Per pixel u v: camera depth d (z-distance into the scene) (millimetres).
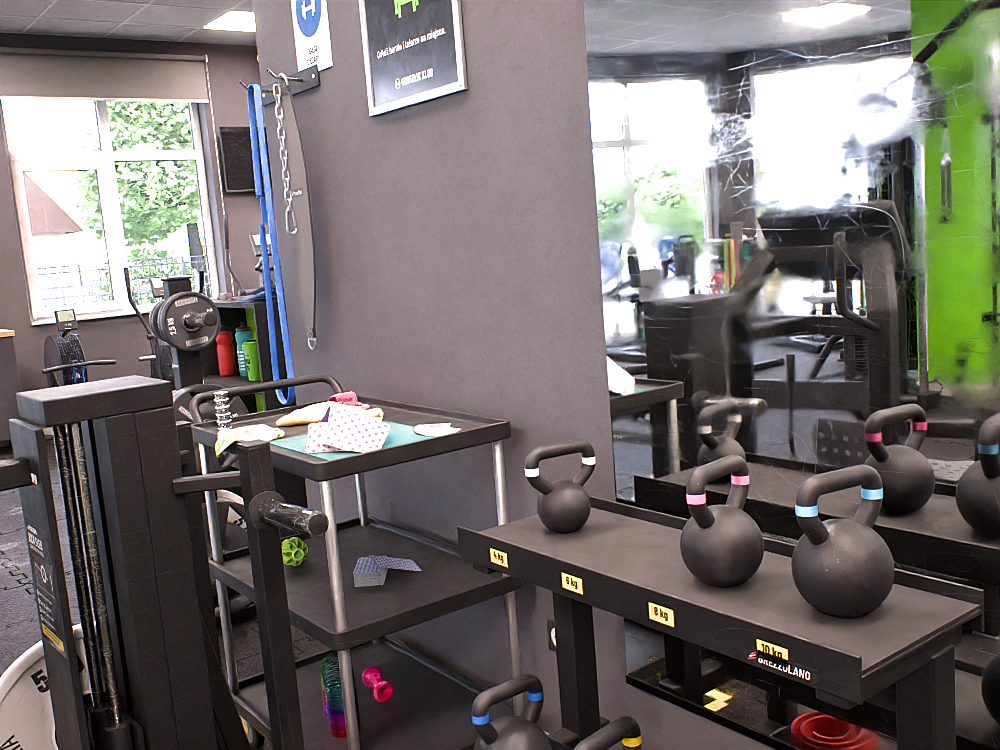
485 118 2264
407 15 2441
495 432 2237
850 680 1212
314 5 2808
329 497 2014
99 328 7994
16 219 7720
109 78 7900
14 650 3468
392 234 2662
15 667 2019
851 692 1214
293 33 2939
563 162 2076
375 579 2352
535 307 2222
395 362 2750
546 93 2086
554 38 2041
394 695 2569
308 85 2901
